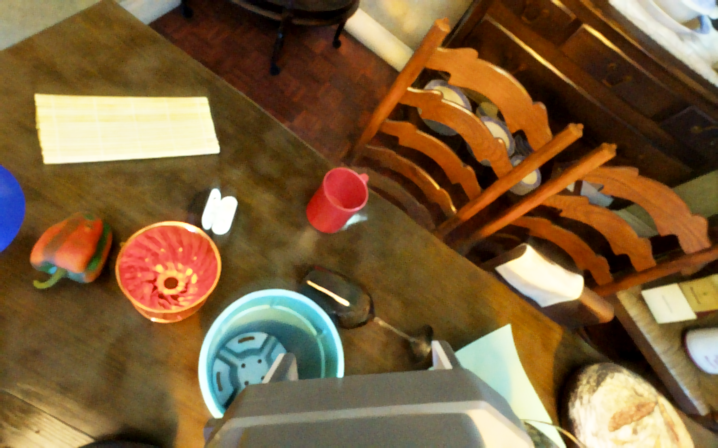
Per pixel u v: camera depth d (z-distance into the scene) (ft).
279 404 0.479
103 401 1.655
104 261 1.745
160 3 5.385
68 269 1.620
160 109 2.213
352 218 2.460
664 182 5.005
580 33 4.189
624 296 4.720
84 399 1.636
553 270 3.134
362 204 2.134
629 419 2.272
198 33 5.685
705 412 4.475
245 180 2.278
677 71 4.099
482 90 2.798
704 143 4.496
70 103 2.033
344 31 6.900
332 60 6.521
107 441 1.381
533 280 3.189
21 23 4.008
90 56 2.210
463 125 3.030
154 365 1.765
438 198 3.573
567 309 3.334
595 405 2.322
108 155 2.006
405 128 3.216
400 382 0.495
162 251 1.786
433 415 0.439
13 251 1.738
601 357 2.803
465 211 3.451
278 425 0.453
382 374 0.518
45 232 1.629
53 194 1.878
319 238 2.317
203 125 2.273
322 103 6.084
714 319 5.122
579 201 3.120
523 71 4.695
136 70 2.283
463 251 3.845
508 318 2.627
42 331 1.669
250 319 1.748
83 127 2.024
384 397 0.468
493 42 4.601
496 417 0.440
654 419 2.299
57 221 1.841
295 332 1.813
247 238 2.149
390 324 2.280
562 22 4.183
